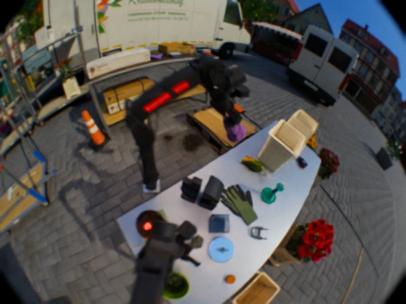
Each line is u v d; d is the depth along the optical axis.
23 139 0.536
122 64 0.921
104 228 0.856
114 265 0.694
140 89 1.411
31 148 0.659
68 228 0.738
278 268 0.822
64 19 0.669
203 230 0.555
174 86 0.286
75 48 1.279
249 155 0.861
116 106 1.343
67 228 0.734
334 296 0.463
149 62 1.091
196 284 0.401
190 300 0.351
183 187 0.559
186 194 0.593
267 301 0.426
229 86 0.335
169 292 0.322
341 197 1.328
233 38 3.673
